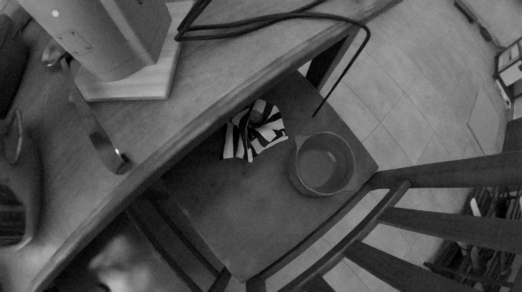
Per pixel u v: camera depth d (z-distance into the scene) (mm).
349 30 211
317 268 310
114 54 136
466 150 961
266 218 443
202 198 449
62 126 169
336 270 822
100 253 409
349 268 823
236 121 426
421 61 1094
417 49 1117
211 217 441
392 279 183
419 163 936
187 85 178
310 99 504
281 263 439
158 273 407
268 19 194
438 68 1093
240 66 183
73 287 376
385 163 933
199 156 469
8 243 95
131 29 122
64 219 148
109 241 418
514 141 850
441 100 1032
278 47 189
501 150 974
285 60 187
